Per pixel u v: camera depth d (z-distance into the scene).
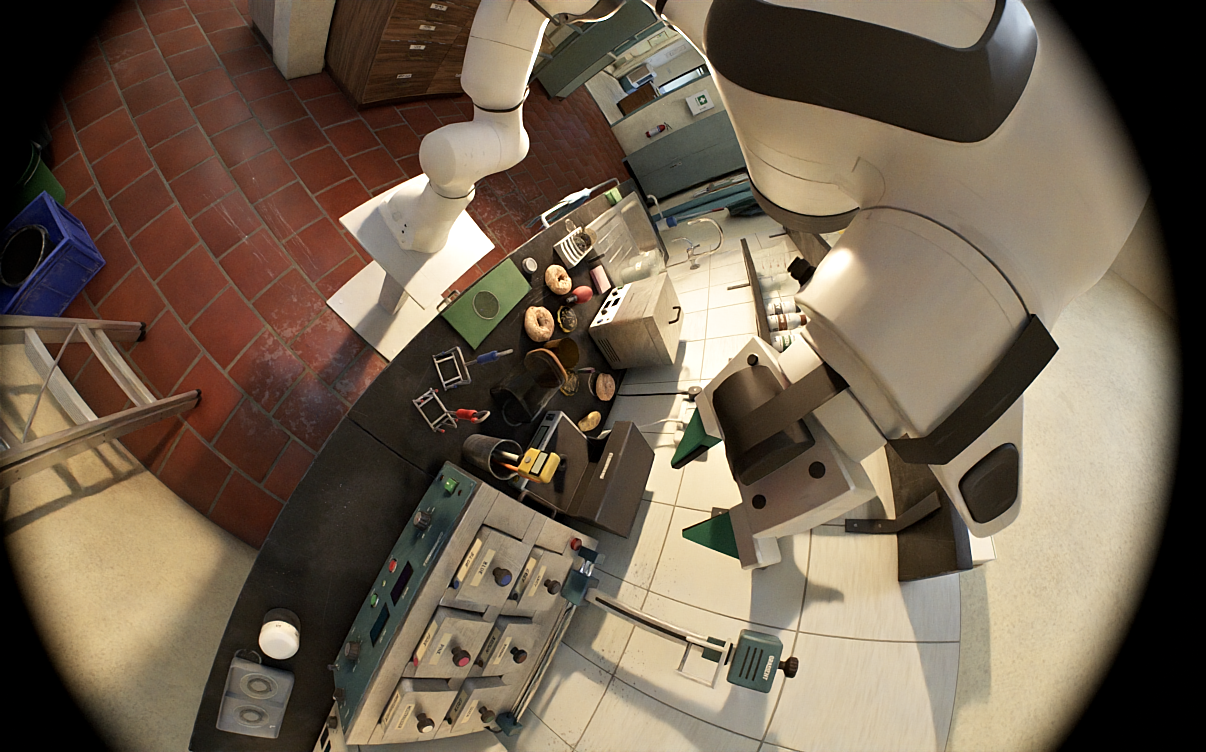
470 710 0.179
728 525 0.100
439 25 0.437
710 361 0.753
